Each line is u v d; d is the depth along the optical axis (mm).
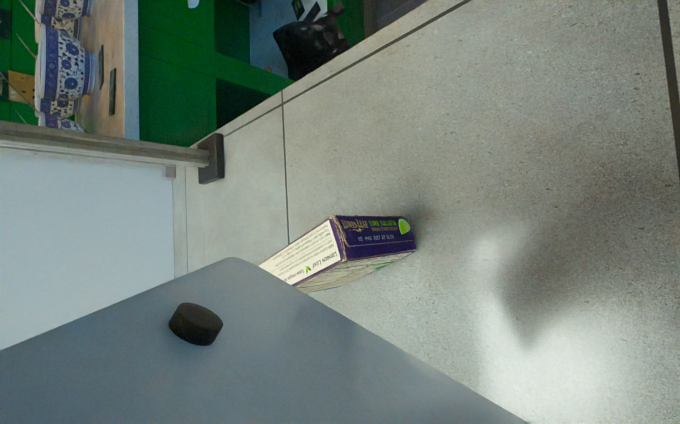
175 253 561
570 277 161
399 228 214
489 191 189
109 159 494
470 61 197
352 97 266
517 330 178
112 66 663
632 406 144
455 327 203
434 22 214
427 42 218
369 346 57
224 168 430
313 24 974
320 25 970
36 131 317
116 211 511
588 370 156
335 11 1014
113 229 507
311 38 1000
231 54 1322
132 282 519
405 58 230
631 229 145
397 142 235
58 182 465
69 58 750
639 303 143
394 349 66
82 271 476
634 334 144
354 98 265
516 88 179
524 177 176
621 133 148
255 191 374
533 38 173
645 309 142
